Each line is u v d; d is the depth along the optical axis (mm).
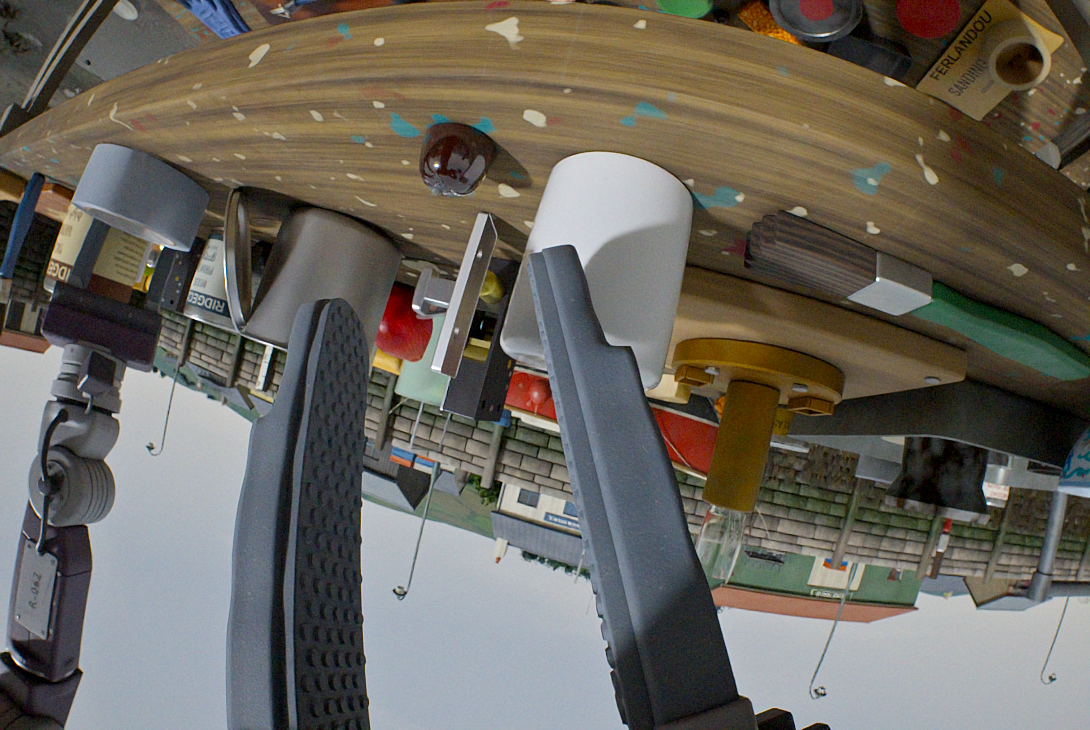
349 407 94
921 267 128
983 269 109
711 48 101
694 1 452
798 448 525
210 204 292
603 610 56
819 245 129
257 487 67
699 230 168
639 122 114
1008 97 367
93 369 202
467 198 196
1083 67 229
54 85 295
